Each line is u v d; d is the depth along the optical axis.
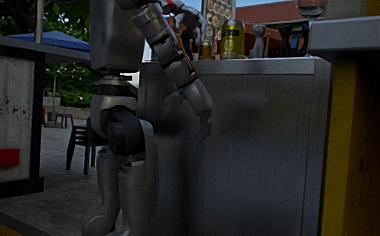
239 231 0.877
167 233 1.024
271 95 0.828
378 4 0.422
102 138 1.062
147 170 0.890
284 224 0.805
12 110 1.508
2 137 1.483
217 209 0.918
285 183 0.805
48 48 1.596
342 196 0.330
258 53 0.930
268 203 0.830
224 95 0.908
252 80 0.859
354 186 0.358
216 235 0.919
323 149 0.751
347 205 0.339
